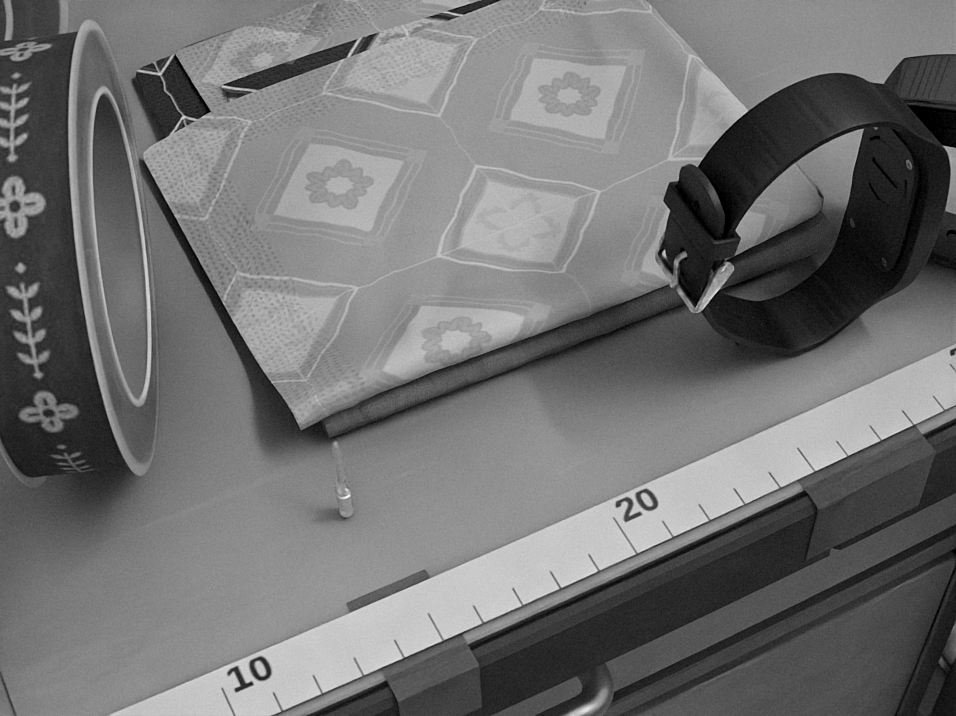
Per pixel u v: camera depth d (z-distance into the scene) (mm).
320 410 395
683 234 380
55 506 396
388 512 394
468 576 382
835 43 496
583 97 468
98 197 408
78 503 397
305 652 370
